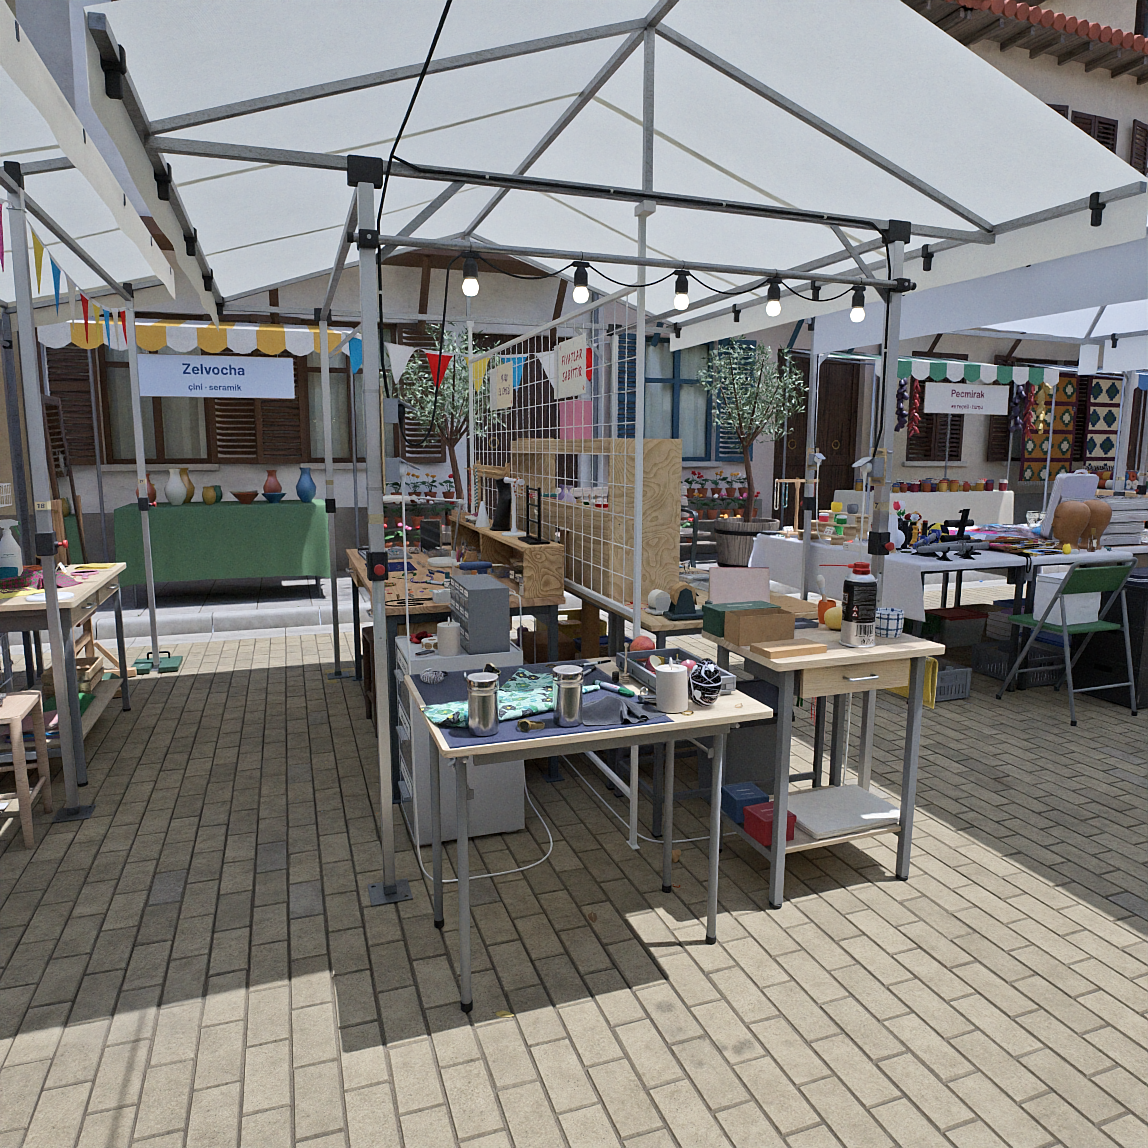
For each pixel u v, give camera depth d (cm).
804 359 954.4
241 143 226.8
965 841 274.8
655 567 306.2
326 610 609.9
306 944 216.9
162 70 172.2
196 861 260.1
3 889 241.5
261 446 750.0
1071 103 951.4
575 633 467.0
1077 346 1081.6
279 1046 179.2
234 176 251.2
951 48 204.7
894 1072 172.0
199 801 304.4
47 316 441.6
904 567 418.2
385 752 234.1
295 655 519.8
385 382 219.5
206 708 413.3
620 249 412.6
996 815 294.3
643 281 243.4
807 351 893.1
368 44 191.9
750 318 434.3
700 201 240.4
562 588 315.2
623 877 252.3
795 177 290.9
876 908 234.8
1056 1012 189.9
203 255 321.1
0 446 690.2
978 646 480.1
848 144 255.9
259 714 404.6
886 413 274.6
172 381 575.9
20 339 263.6
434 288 792.2
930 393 799.8
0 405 685.7
